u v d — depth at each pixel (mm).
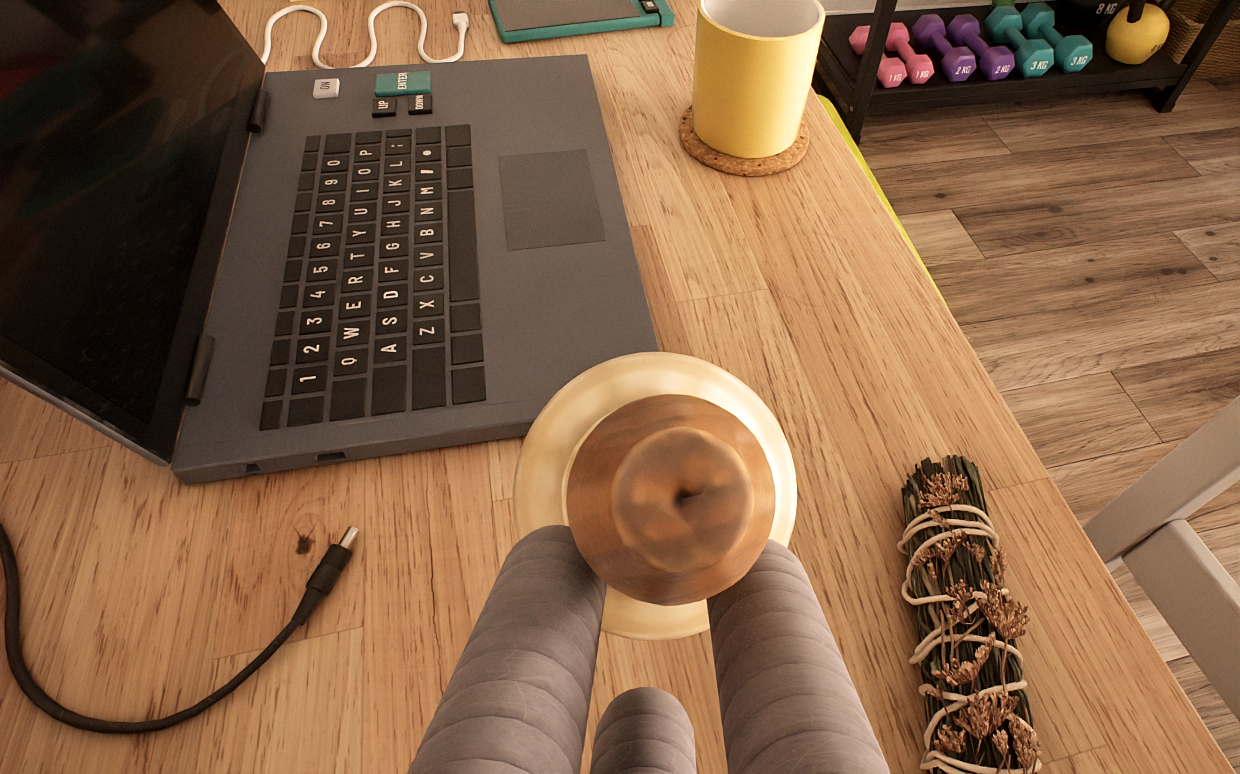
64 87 341
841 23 1942
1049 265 1582
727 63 473
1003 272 1558
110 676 299
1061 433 1310
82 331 310
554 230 455
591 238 453
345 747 288
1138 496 466
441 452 373
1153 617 1110
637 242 477
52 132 327
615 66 604
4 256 286
